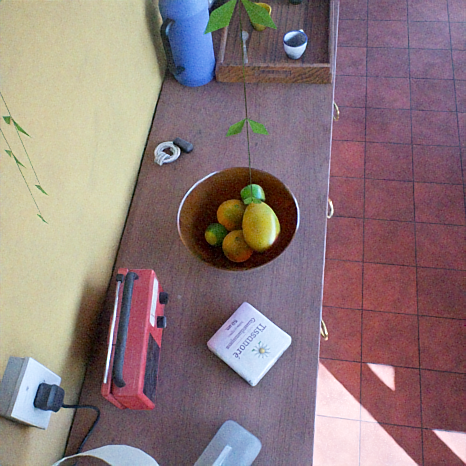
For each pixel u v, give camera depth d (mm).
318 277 1081
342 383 1806
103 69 994
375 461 1681
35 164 773
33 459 844
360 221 2107
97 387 1007
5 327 729
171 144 1265
